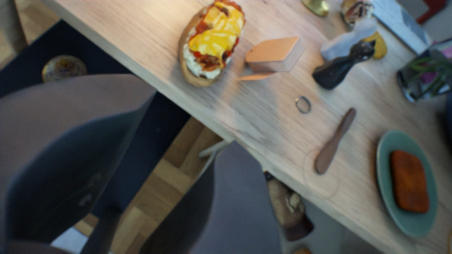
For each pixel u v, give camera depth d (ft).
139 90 0.300
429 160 1.645
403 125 1.665
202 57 0.954
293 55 1.074
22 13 3.369
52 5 1.054
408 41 2.226
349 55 1.277
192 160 3.518
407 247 1.234
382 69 1.842
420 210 1.294
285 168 1.127
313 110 1.350
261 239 0.202
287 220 1.878
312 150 1.233
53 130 0.173
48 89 0.204
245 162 0.301
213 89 1.147
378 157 1.331
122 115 0.241
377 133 1.502
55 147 0.174
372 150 1.418
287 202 1.900
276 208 1.940
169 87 1.073
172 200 3.197
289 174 1.124
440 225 1.430
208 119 1.112
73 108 0.203
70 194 0.267
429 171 1.509
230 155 0.291
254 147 1.108
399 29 2.244
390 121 1.614
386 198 1.237
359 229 1.194
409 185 1.309
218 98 1.138
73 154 0.213
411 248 1.243
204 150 3.418
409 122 1.715
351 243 2.966
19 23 2.047
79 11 1.038
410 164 1.390
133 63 1.073
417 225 1.277
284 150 1.166
